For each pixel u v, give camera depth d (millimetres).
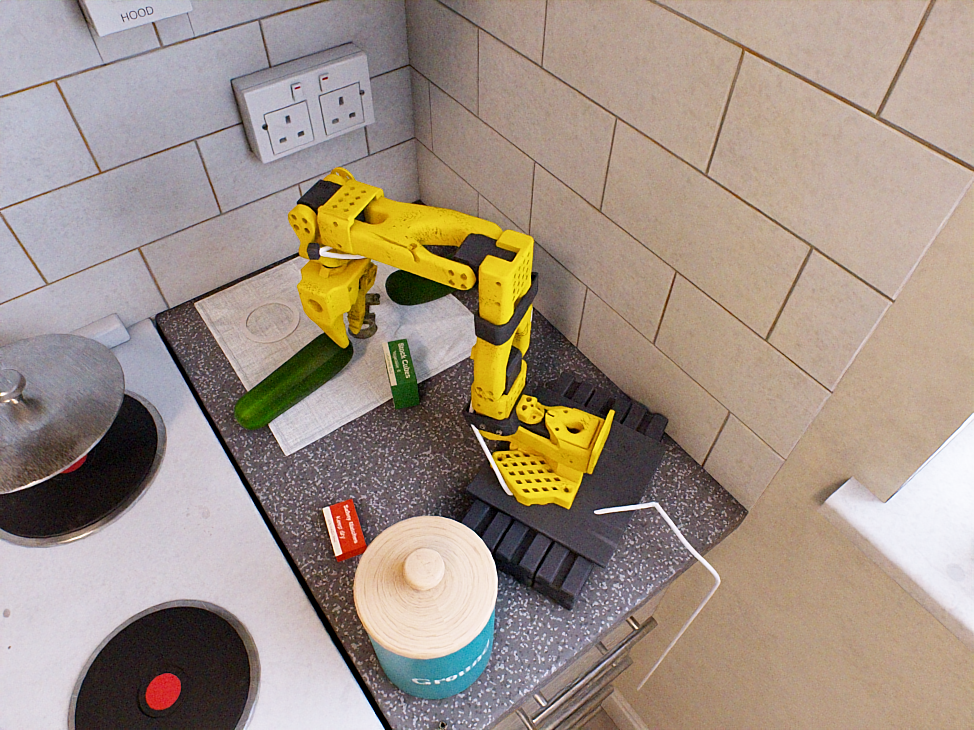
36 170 651
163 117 693
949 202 385
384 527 672
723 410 644
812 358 524
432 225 519
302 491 695
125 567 640
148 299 822
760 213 503
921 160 387
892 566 514
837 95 412
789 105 440
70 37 596
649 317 671
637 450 677
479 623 478
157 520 671
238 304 857
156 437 723
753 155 482
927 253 416
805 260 489
